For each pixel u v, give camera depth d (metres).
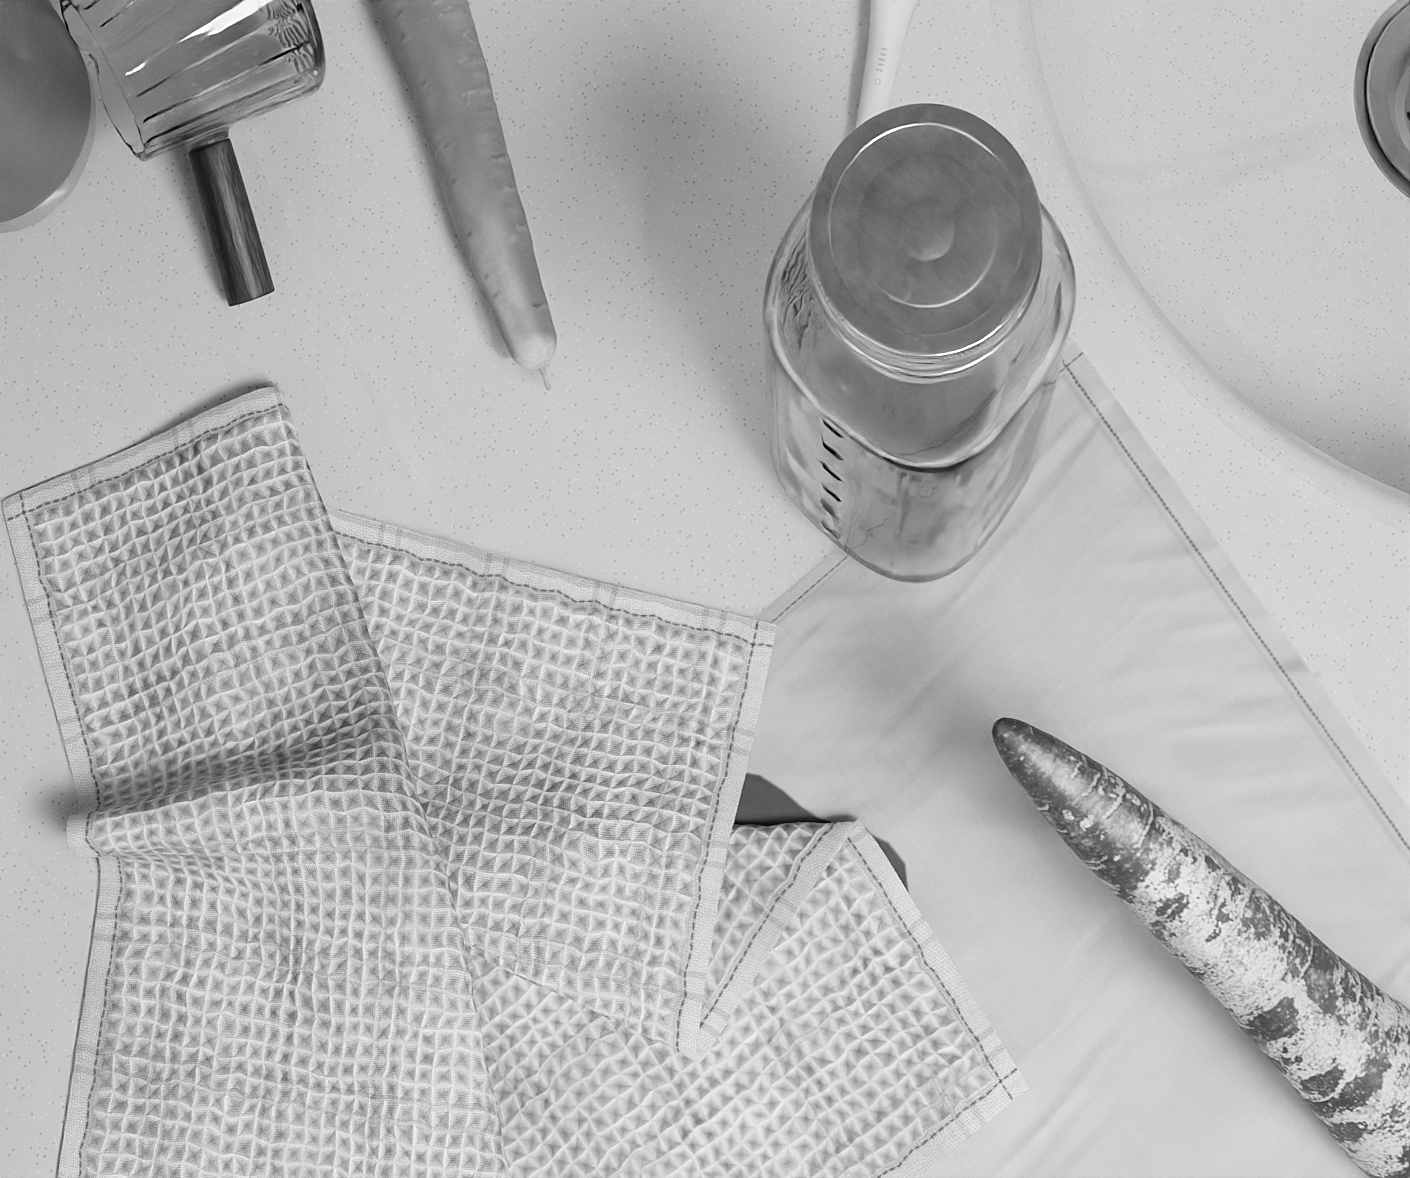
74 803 0.923
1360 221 1.124
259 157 0.968
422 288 0.957
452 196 0.942
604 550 0.937
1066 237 0.957
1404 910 0.907
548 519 0.940
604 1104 0.897
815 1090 0.896
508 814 0.910
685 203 0.962
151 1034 0.905
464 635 0.930
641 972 0.891
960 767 0.919
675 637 0.928
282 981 0.905
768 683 0.926
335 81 0.973
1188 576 0.931
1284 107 1.134
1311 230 1.123
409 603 0.932
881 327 0.760
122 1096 0.901
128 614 0.933
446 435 0.946
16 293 0.960
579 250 0.959
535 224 0.961
